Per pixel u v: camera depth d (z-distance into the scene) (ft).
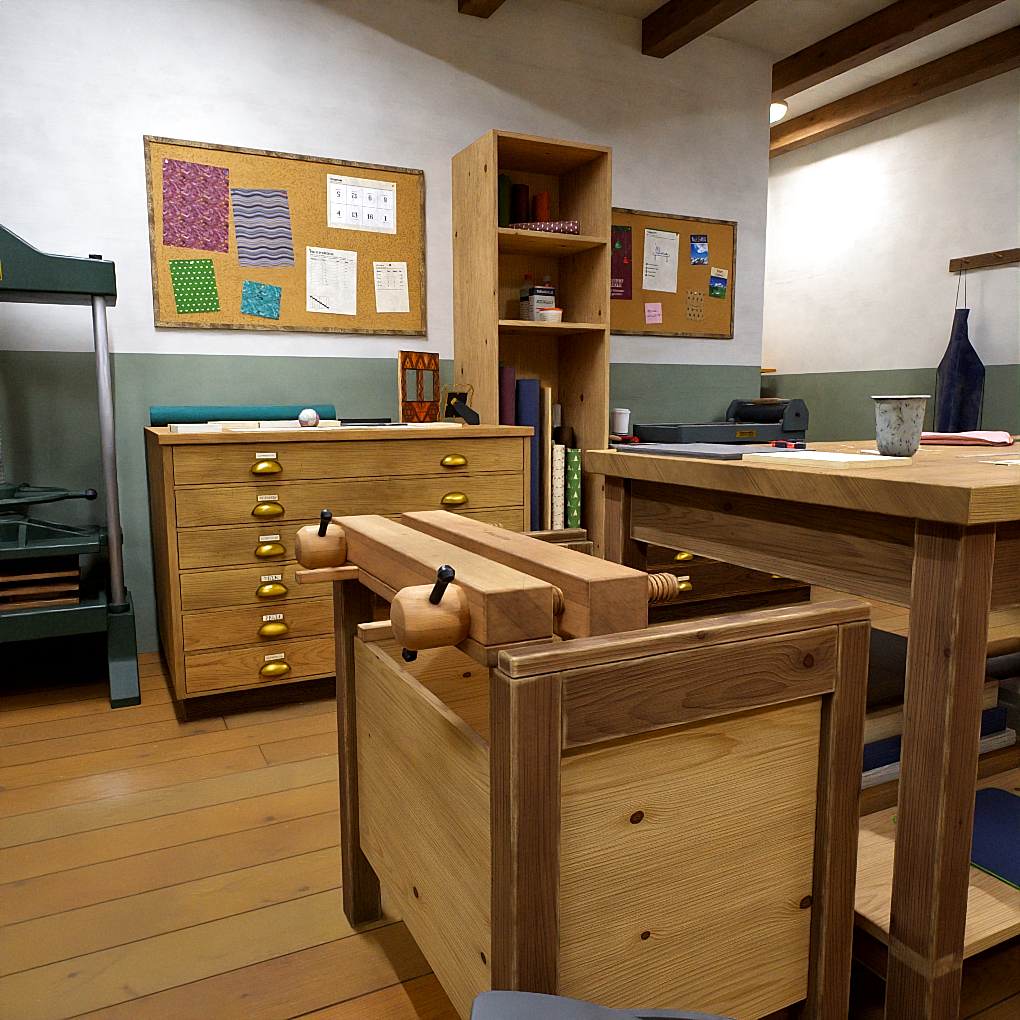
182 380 10.533
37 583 8.826
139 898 5.390
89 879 5.608
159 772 7.234
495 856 2.997
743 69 13.789
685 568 11.987
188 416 10.242
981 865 4.475
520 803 2.849
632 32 12.787
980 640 3.583
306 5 10.655
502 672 2.858
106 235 9.966
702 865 3.355
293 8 10.591
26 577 8.539
